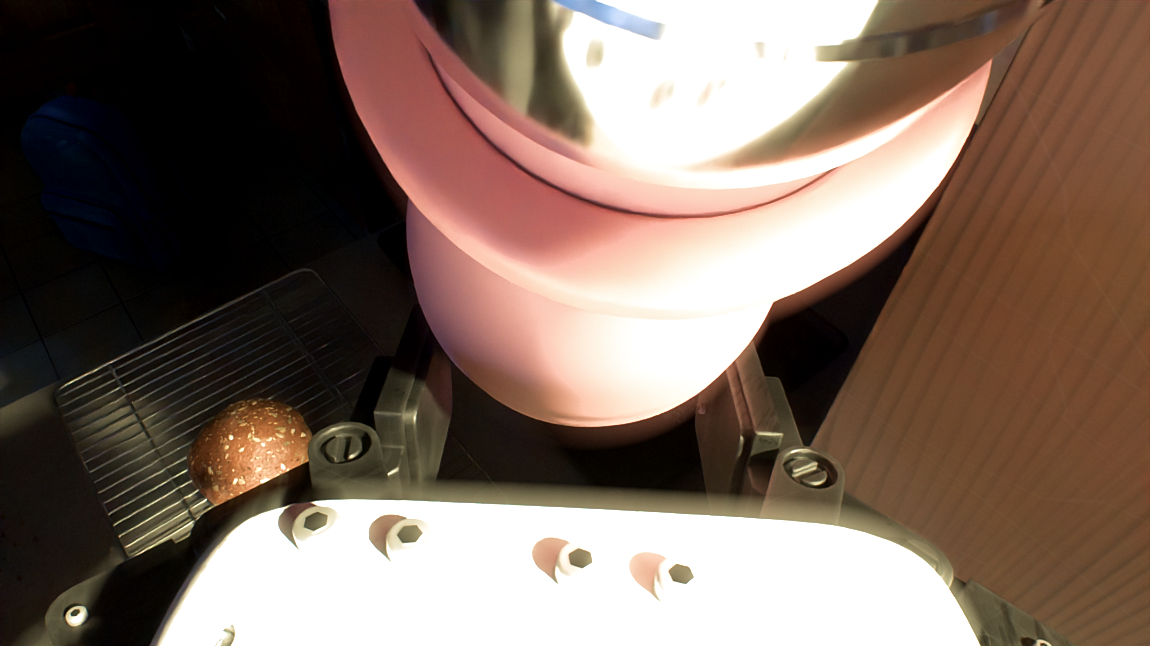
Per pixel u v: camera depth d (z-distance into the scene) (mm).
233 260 2036
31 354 1809
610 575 89
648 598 87
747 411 138
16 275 1978
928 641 85
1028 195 142
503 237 55
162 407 694
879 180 57
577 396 116
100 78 2596
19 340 1837
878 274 835
